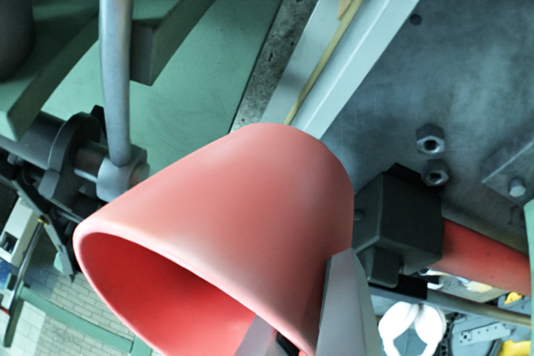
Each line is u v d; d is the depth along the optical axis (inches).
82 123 12.18
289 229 4.00
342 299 3.14
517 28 7.98
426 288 14.20
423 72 10.87
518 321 15.35
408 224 14.34
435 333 28.38
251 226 3.72
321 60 12.84
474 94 10.84
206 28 16.91
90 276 5.05
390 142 14.19
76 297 140.58
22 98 8.46
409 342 175.91
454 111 11.81
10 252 127.30
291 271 3.59
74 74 21.75
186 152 26.89
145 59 8.79
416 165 14.94
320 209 4.68
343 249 4.82
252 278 3.22
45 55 9.36
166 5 8.39
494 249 15.80
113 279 5.52
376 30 7.73
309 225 4.29
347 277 3.47
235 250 3.38
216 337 6.20
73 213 14.04
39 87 9.28
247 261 3.34
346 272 3.58
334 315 2.96
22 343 116.17
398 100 12.24
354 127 14.02
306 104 12.55
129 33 7.45
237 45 17.50
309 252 3.99
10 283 20.96
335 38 11.62
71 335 129.97
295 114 14.27
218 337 6.21
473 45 9.26
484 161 13.44
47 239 148.42
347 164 16.11
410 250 13.86
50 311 21.15
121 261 5.62
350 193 6.02
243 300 3.06
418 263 14.77
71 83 22.67
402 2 6.86
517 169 11.84
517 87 9.80
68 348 125.92
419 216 14.78
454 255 15.12
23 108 8.72
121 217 3.51
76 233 4.10
